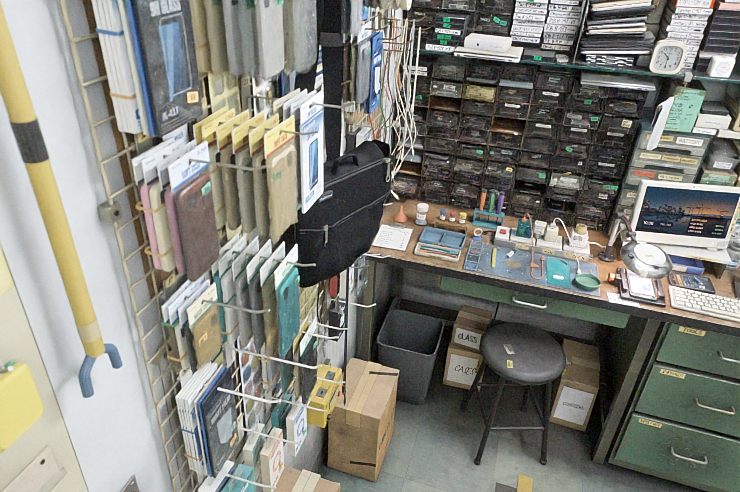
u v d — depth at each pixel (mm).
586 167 1945
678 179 1845
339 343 1951
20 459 641
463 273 1795
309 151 925
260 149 791
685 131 1755
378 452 1922
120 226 697
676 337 1704
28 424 593
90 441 751
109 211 672
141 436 865
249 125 799
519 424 2230
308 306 1529
